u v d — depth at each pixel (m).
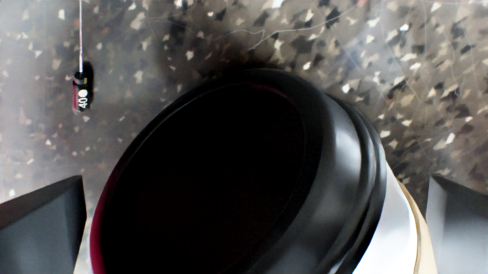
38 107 0.204
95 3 0.182
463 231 0.144
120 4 0.181
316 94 0.161
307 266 0.145
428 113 0.190
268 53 0.185
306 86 0.164
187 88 0.194
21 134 0.211
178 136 0.180
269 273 0.143
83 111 0.199
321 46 0.182
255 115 0.170
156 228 0.167
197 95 0.182
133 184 0.180
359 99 0.190
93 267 0.167
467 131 0.193
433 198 0.163
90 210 0.227
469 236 0.141
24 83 0.200
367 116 0.193
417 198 0.209
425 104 0.189
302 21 0.178
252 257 0.144
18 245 0.136
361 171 0.154
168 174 0.175
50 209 0.147
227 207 0.159
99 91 0.198
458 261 0.147
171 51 0.188
